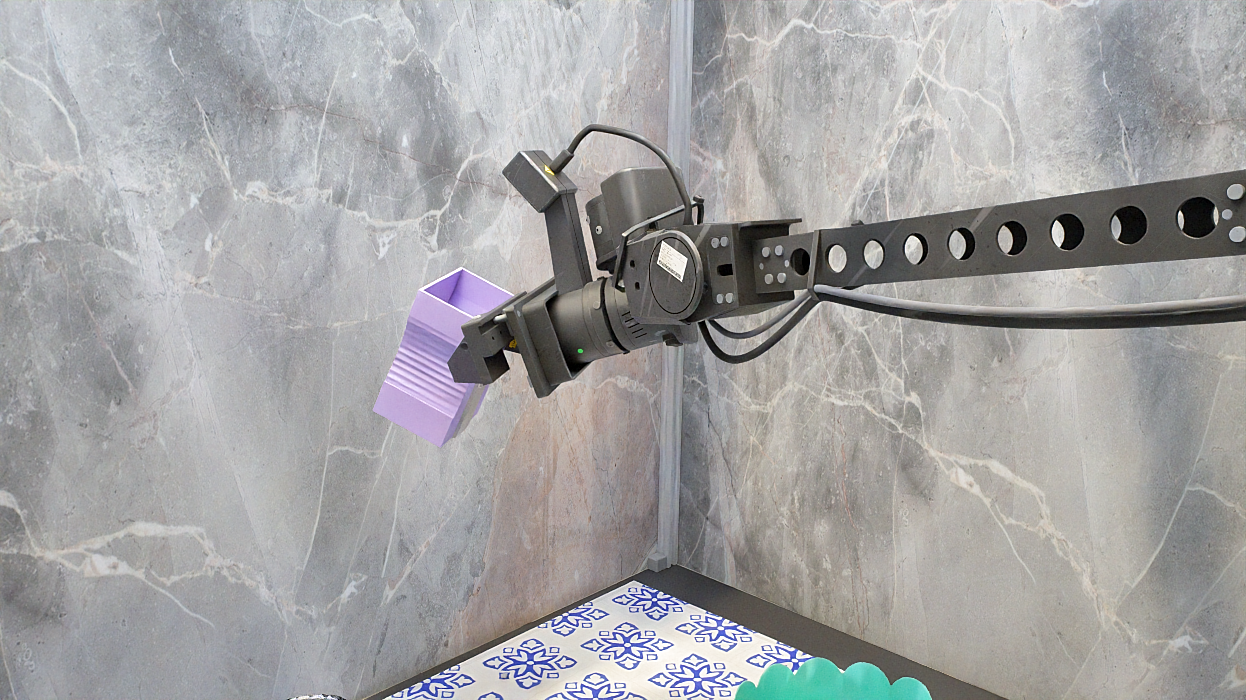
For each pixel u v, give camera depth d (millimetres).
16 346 700
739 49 1098
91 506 756
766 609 1174
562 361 697
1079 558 923
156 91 739
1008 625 983
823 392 1092
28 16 671
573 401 1125
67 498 743
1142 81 823
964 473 990
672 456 1245
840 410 1080
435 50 911
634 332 692
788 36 1052
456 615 1050
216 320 803
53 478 733
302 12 812
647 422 1228
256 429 845
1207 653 858
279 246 832
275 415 856
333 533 920
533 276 1048
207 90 767
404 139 903
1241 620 835
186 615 828
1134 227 431
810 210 1067
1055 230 891
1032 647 969
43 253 702
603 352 711
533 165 694
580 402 1134
